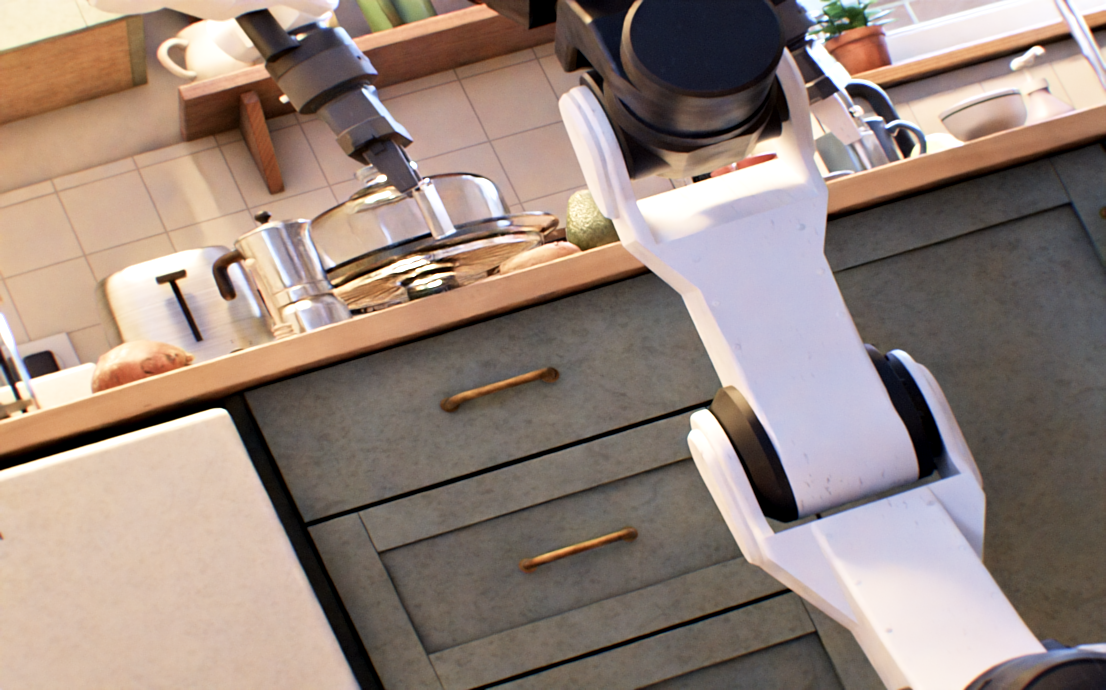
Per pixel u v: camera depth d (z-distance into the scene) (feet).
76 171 10.124
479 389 8.034
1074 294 8.498
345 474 8.040
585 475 8.130
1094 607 8.252
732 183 6.961
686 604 8.071
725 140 6.474
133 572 7.742
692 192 6.969
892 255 8.444
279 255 8.349
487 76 10.389
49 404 8.531
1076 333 8.466
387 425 8.092
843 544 6.728
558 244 8.352
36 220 10.028
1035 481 8.328
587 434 8.162
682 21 6.041
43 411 7.858
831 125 8.609
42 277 9.977
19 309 9.937
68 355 9.888
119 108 10.206
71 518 7.758
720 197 6.900
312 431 8.059
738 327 6.771
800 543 6.786
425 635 7.976
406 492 8.056
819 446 6.764
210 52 9.777
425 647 7.967
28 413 7.857
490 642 7.969
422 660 7.930
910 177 8.376
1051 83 10.681
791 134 6.745
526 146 10.338
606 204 6.764
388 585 7.973
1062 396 8.408
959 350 8.403
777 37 6.036
